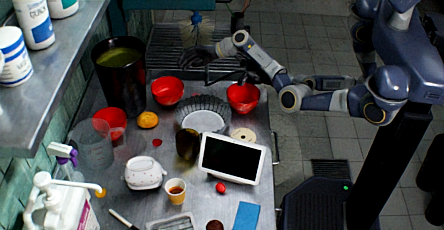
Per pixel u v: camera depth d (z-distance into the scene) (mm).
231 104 1424
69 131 1291
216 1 1553
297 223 1831
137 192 1205
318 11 3738
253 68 1548
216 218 1144
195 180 1244
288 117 2708
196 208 1168
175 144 1352
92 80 1487
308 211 1880
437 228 2054
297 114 2731
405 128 1290
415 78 951
